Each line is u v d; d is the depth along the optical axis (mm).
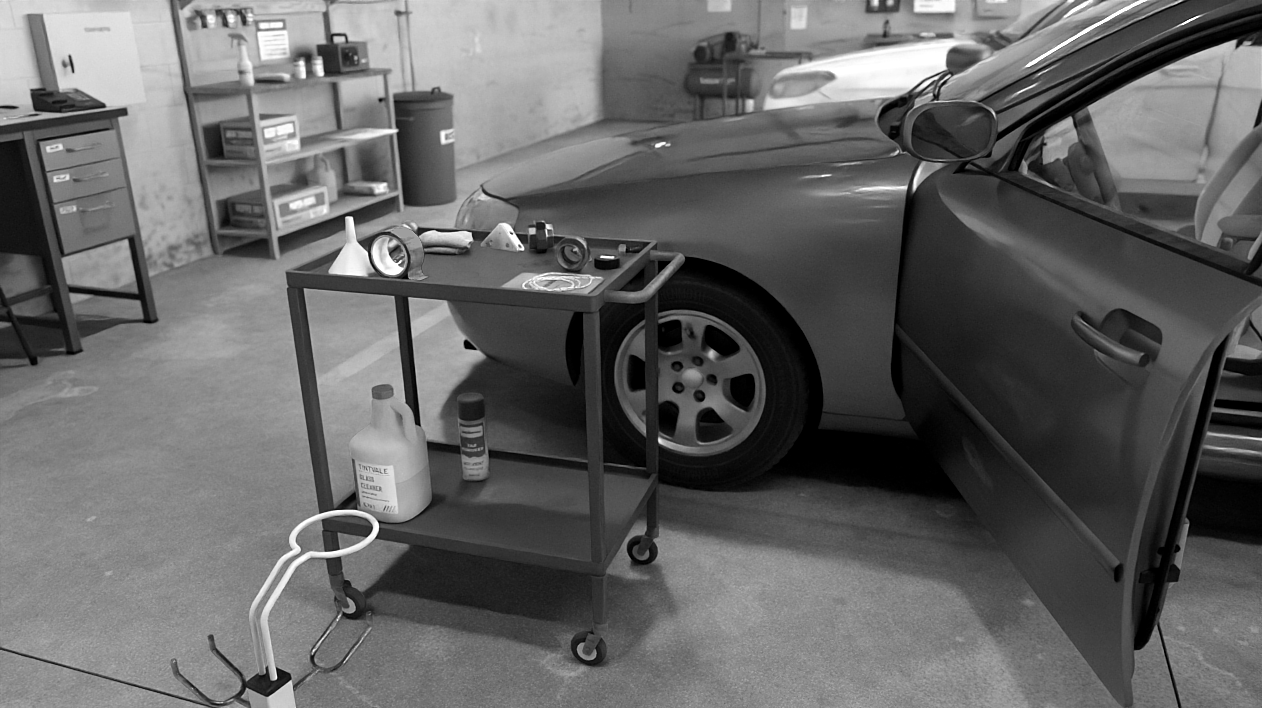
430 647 2096
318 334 4040
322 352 3836
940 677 1980
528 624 2167
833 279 2365
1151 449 1297
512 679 1995
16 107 3898
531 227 2081
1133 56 1632
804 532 2515
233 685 1990
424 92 6343
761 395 2575
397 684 1985
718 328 2566
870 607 2207
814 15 9592
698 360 2652
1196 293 1295
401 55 6841
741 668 2016
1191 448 1345
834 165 2389
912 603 2219
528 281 1878
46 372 3676
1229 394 2400
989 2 8921
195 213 5164
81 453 3017
